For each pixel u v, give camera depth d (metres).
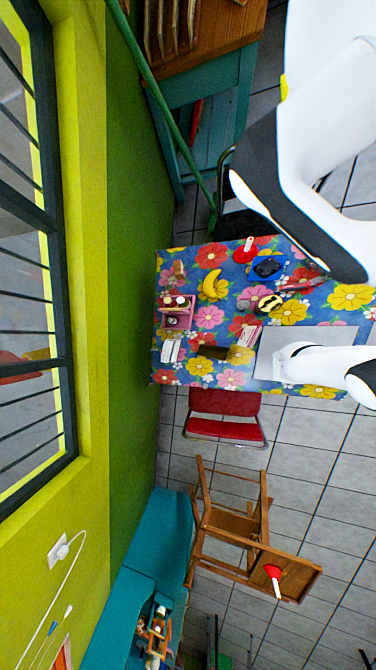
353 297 0.750
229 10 0.631
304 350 0.704
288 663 2.315
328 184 1.188
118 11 0.508
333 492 1.646
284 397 1.577
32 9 0.433
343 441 1.523
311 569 1.102
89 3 0.495
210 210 1.412
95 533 0.973
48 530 0.639
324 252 0.226
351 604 1.858
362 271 0.215
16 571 0.539
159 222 1.180
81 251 0.604
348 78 0.178
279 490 1.794
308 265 0.761
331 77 0.183
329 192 1.196
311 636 2.106
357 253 0.210
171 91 0.797
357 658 1.992
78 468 0.770
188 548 1.593
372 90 0.177
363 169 1.128
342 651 2.028
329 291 0.768
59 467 0.739
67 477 0.721
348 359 0.466
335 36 0.183
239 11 0.625
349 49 0.177
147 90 0.787
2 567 0.494
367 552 1.684
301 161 0.215
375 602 1.777
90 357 0.719
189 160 0.932
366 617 1.844
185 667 2.677
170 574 1.416
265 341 0.874
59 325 0.662
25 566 0.567
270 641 2.316
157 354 1.069
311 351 0.657
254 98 1.194
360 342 0.778
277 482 1.780
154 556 1.530
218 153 1.157
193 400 1.372
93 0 0.505
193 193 1.418
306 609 2.036
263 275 0.790
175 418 1.948
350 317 0.768
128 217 0.828
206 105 1.119
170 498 2.080
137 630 1.514
